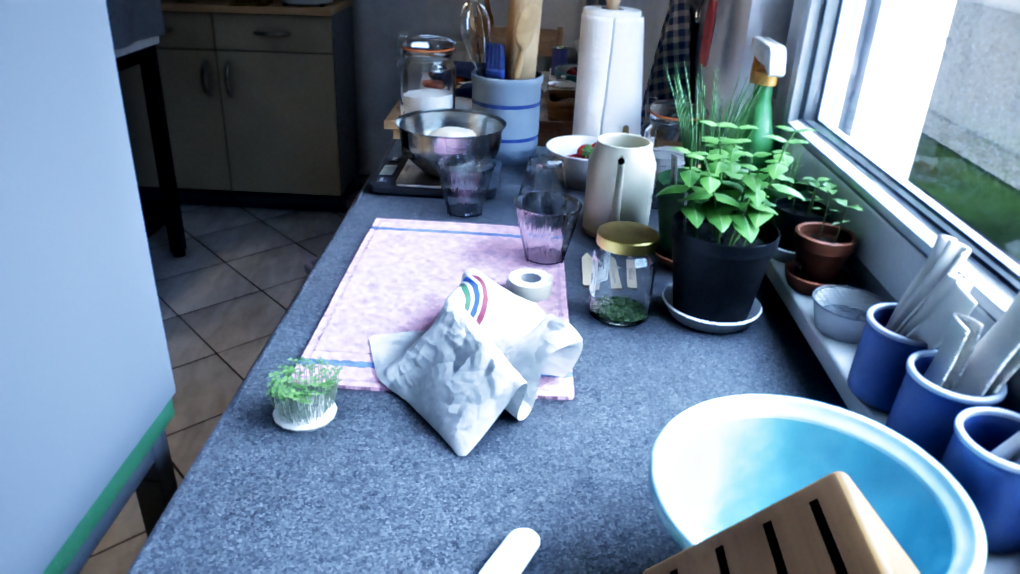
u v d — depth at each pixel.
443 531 0.562
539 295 0.885
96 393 0.677
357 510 0.578
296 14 2.960
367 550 0.542
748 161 1.113
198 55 3.069
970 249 0.604
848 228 0.869
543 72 2.715
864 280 0.864
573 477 0.622
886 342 0.624
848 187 0.877
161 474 0.848
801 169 1.028
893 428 0.588
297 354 0.772
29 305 0.574
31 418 0.583
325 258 0.981
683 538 0.430
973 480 0.489
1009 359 0.549
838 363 0.717
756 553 0.297
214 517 0.563
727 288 0.815
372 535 0.555
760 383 0.759
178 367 2.255
